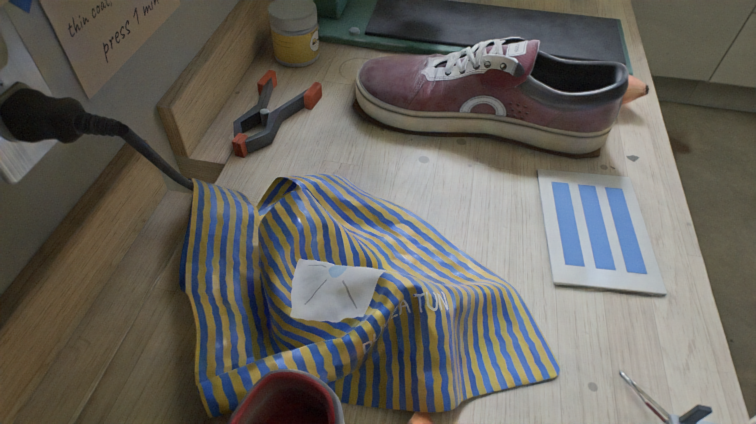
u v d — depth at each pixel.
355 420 0.379
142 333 0.422
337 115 0.619
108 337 0.420
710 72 1.959
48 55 0.373
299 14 0.641
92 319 0.430
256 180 0.543
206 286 0.431
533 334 0.425
